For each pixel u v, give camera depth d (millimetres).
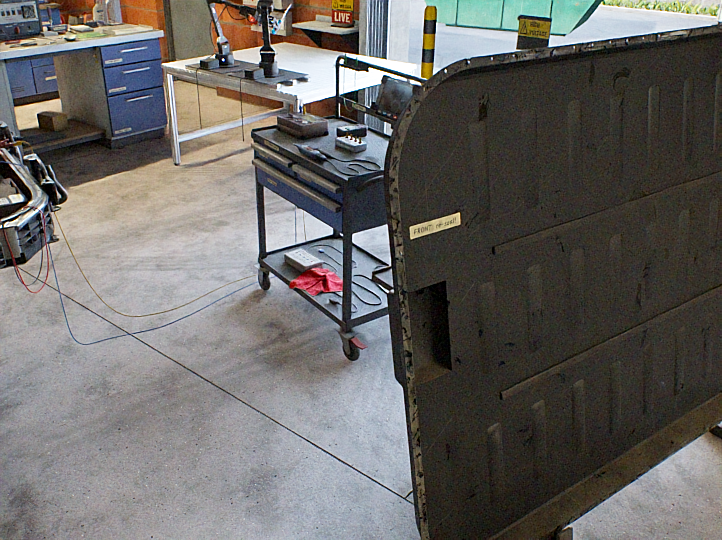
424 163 1664
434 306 1833
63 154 5666
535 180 1888
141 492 2459
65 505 2400
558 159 1932
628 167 2120
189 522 2345
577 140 1955
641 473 2361
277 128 3398
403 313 1620
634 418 2405
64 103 6007
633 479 2338
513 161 1834
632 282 2245
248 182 5181
